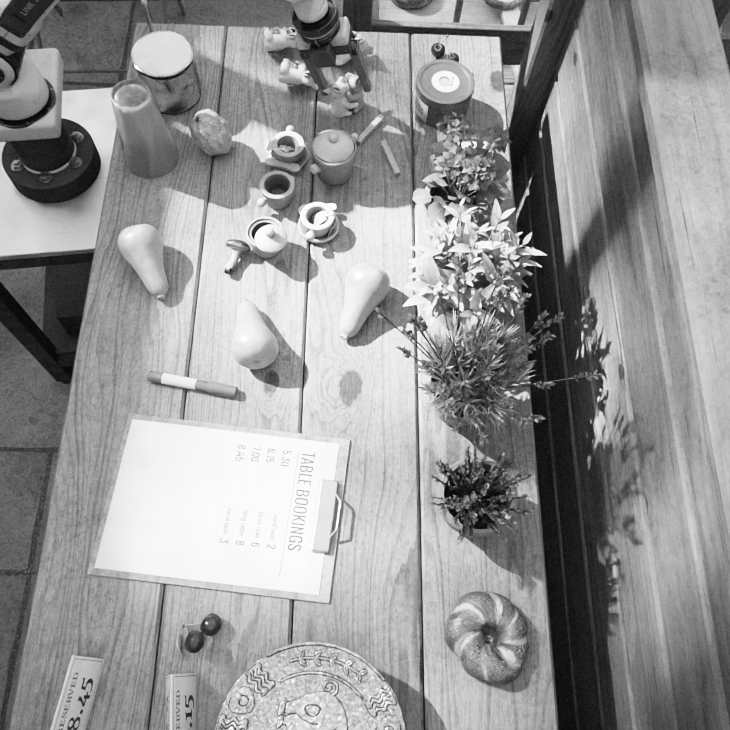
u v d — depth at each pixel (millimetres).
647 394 973
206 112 1203
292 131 1242
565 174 1359
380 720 861
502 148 1089
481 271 993
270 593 975
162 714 917
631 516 1016
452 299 1003
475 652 927
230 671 939
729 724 752
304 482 1035
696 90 830
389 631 966
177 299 1145
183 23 2445
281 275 1169
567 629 1282
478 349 869
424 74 1264
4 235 1376
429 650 959
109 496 1017
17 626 1696
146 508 1011
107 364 1098
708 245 748
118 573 977
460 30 1516
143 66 1207
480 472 912
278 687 870
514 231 1220
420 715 928
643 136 1007
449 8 1941
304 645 889
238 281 1162
